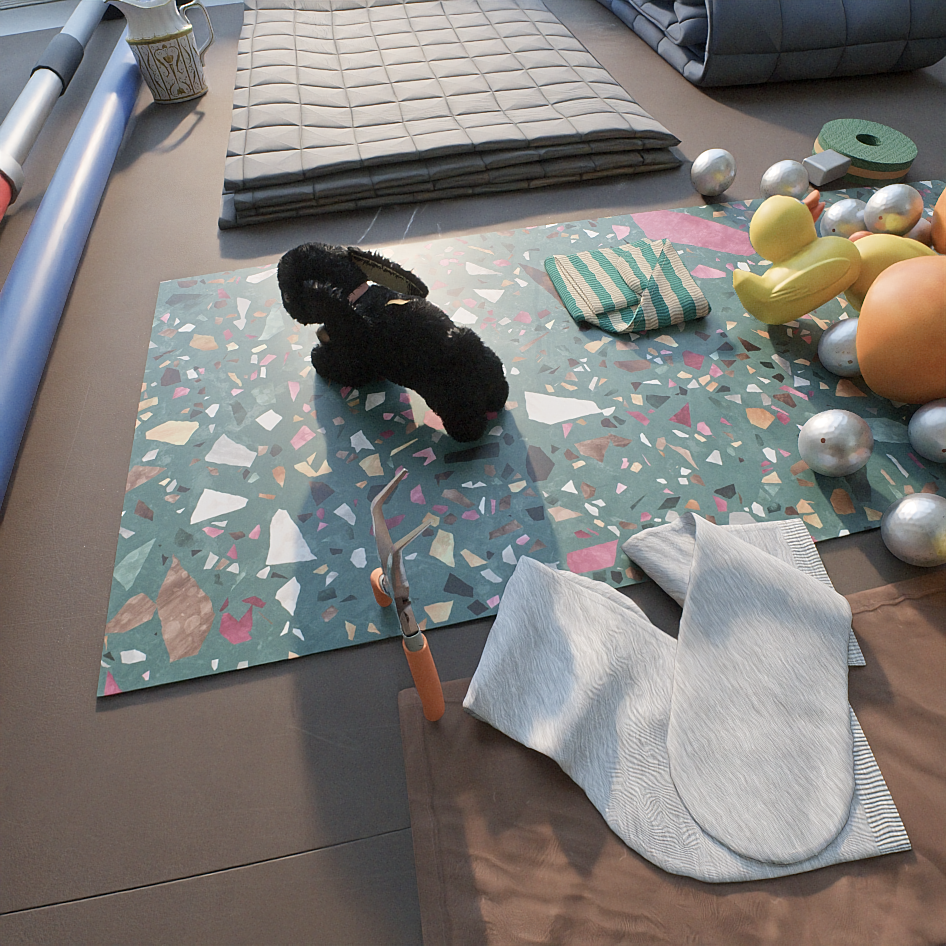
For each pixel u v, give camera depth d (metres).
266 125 0.599
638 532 0.349
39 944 0.235
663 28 0.731
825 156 0.574
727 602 0.309
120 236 0.542
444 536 0.349
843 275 0.403
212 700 0.297
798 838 0.252
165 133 0.665
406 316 0.350
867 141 0.603
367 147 0.570
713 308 0.466
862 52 0.690
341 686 0.301
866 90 0.721
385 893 0.248
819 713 0.283
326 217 0.552
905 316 0.348
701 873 0.248
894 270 0.366
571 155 0.585
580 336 0.448
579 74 0.696
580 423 0.398
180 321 0.465
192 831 0.262
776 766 0.269
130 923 0.241
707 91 0.713
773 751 0.273
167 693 0.299
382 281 0.385
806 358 0.432
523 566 0.326
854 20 0.670
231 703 0.296
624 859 0.253
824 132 0.598
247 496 0.366
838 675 0.293
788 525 0.347
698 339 0.445
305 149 0.570
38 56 0.834
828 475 0.357
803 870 0.247
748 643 0.300
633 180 0.586
